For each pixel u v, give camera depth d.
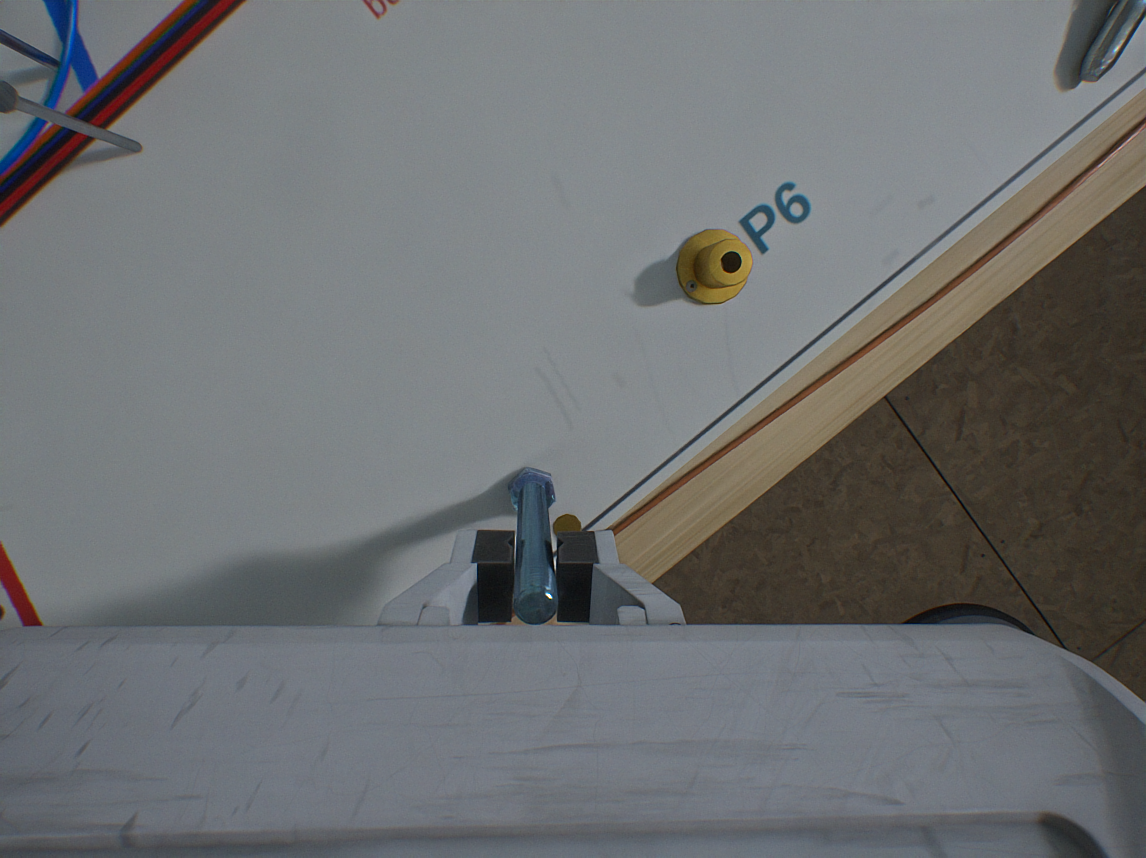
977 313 0.222
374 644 0.102
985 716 0.094
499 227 0.202
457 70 0.192
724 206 0.207
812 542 1.178
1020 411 1.163
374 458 0.213
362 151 0.194
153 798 0.076
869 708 0.095
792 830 0.079
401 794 0.078
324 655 0.099
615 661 0.101
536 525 0.168
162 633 0.103
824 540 1.180
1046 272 1.114
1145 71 0.210
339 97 0.190
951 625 0.115
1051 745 0.090
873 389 0.224
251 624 0.221
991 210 0.215
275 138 0.191
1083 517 1.219
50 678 0.093
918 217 0.213
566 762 0.084
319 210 0.196
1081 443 1.187
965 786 0.083
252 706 0.090
